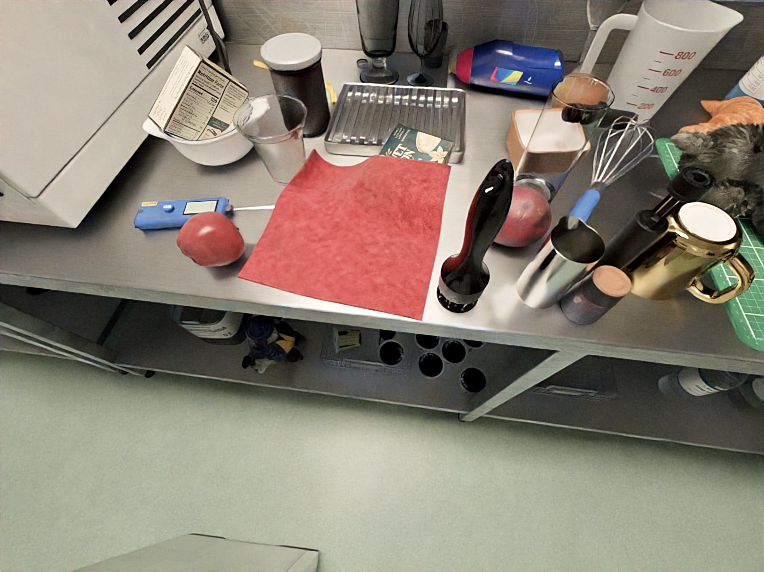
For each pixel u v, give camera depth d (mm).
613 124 462
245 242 433
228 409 1180
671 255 333
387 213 433
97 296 1193
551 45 630
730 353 350
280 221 442
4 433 1149
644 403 985
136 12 472
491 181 238
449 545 979
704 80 611
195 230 357
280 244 426
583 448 1104
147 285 402
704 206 335
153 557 747
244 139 472
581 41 618
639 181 481
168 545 847
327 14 634
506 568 951
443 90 564
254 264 410
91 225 451
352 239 428
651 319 371
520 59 538
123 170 506
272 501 1039
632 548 970
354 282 396
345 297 385
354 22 640
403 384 1022
